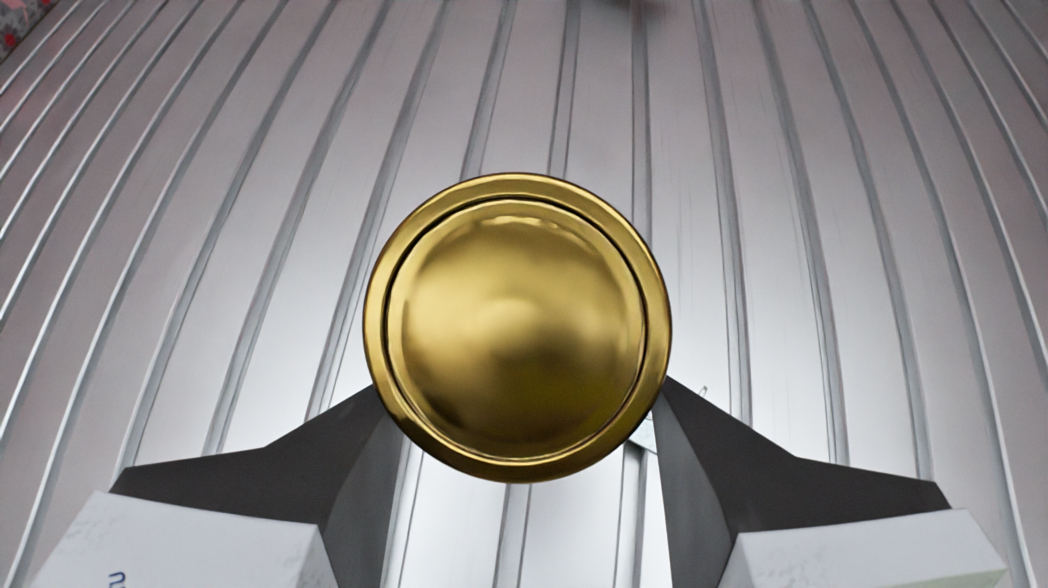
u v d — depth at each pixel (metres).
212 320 0.291
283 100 0.394
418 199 0.324
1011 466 0.227
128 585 0.061
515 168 0.333
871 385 0.256
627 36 0.394
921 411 0.250
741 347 0.279
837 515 0.074
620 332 0.102
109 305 0.299
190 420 0.263
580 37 0.394
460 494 0.243
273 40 0.415
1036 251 0.290
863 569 0.063
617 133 0.344
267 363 0.277
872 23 0.408
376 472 0.103
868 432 0.245
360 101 0.370
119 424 0.262
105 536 0.067
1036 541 0.209
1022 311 0.278
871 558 0.064
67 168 0.362
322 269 0.304
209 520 0.072
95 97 0.403
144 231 0.326
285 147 0.352
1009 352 0.258
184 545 0.068
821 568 0.064
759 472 0.086
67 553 0.064
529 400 0.105
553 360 0.104
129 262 0.315
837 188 0.318
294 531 0.072
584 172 0.329
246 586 0.063
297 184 0.336
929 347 0.264
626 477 0.255
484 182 0.104
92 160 0.373
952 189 0.317
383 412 0.109
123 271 0.311
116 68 0.421
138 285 0.305
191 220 0.326
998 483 0.231
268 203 0.329
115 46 0.440
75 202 0.343
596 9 0.412
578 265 0.102
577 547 0.229
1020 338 0.262
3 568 0.221
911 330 0.270
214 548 0.068
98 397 0.269
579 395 0.103
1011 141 0.342
